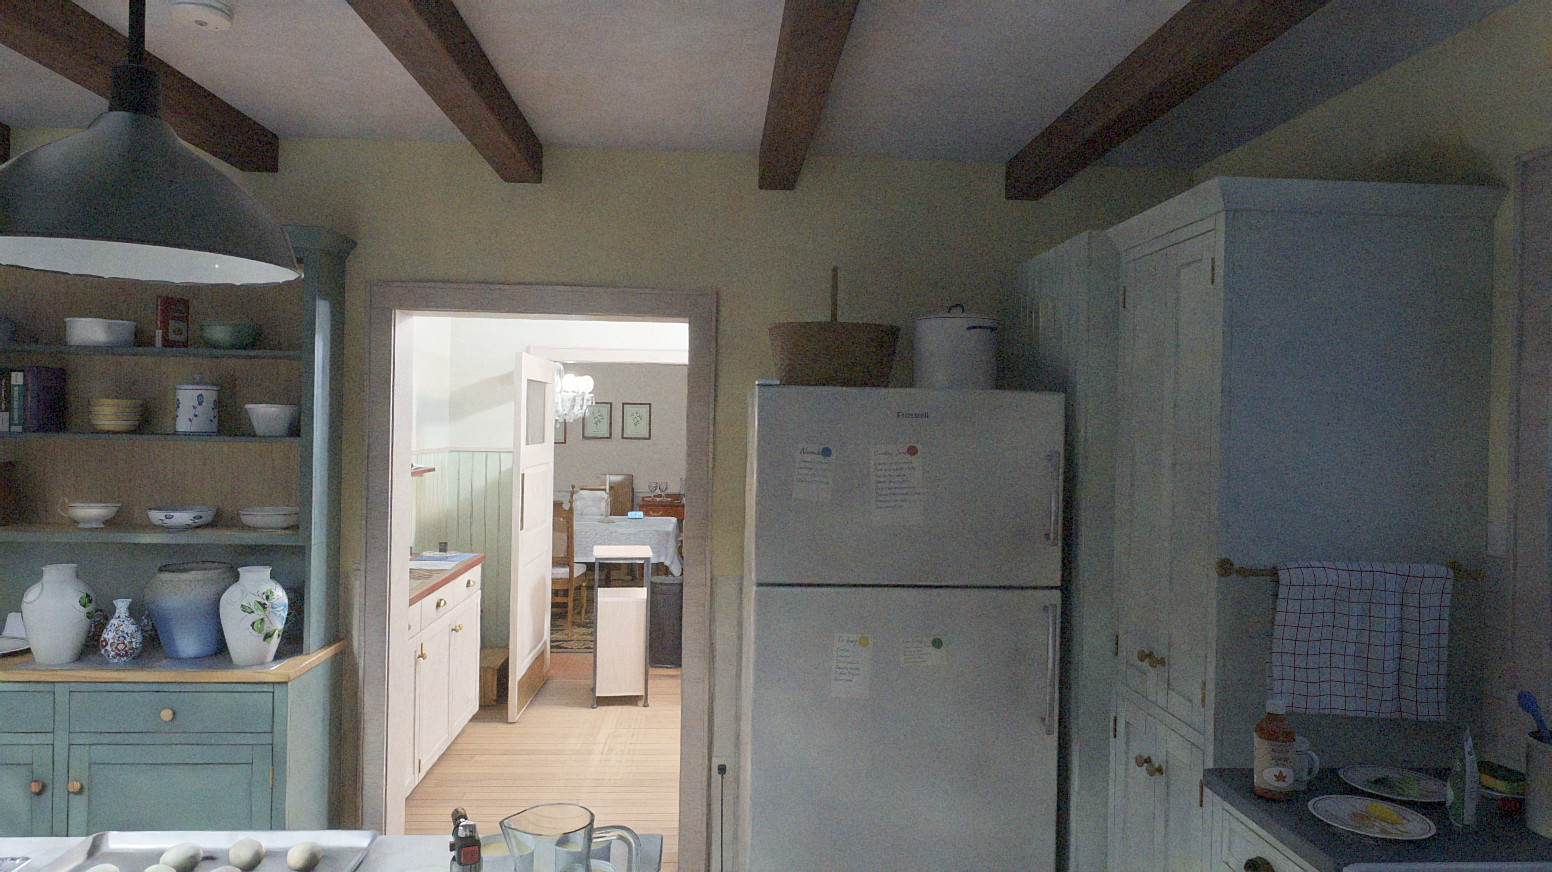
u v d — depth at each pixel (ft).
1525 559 6.653
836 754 8.610
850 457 8.603
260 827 9.456
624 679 18.436
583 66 8.524
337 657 10.708
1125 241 8.509
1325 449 6.970
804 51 6.988
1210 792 6.960
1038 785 8.722
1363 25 7.340
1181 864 7.424
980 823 8.692
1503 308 6.951
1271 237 6.937
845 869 8.621
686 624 11.119
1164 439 7.778
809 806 8.598
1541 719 6.115
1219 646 6.931
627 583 32.283
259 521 10.172
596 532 25.436
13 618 10.225
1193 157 10.984
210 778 9.428
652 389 33.608
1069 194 11.418
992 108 9.430
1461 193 6.911
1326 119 9.022
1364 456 6.988
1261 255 6.934
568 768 15.149
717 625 11.196
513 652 17.276
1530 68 6.760
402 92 9.309
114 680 9.302
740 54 8.172
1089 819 8.722
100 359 10.672
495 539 20.090
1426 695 6.715
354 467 10.939
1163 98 7.768
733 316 11.188
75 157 3.322
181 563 10.236
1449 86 7.508
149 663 9.617
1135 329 8.385
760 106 9.510
